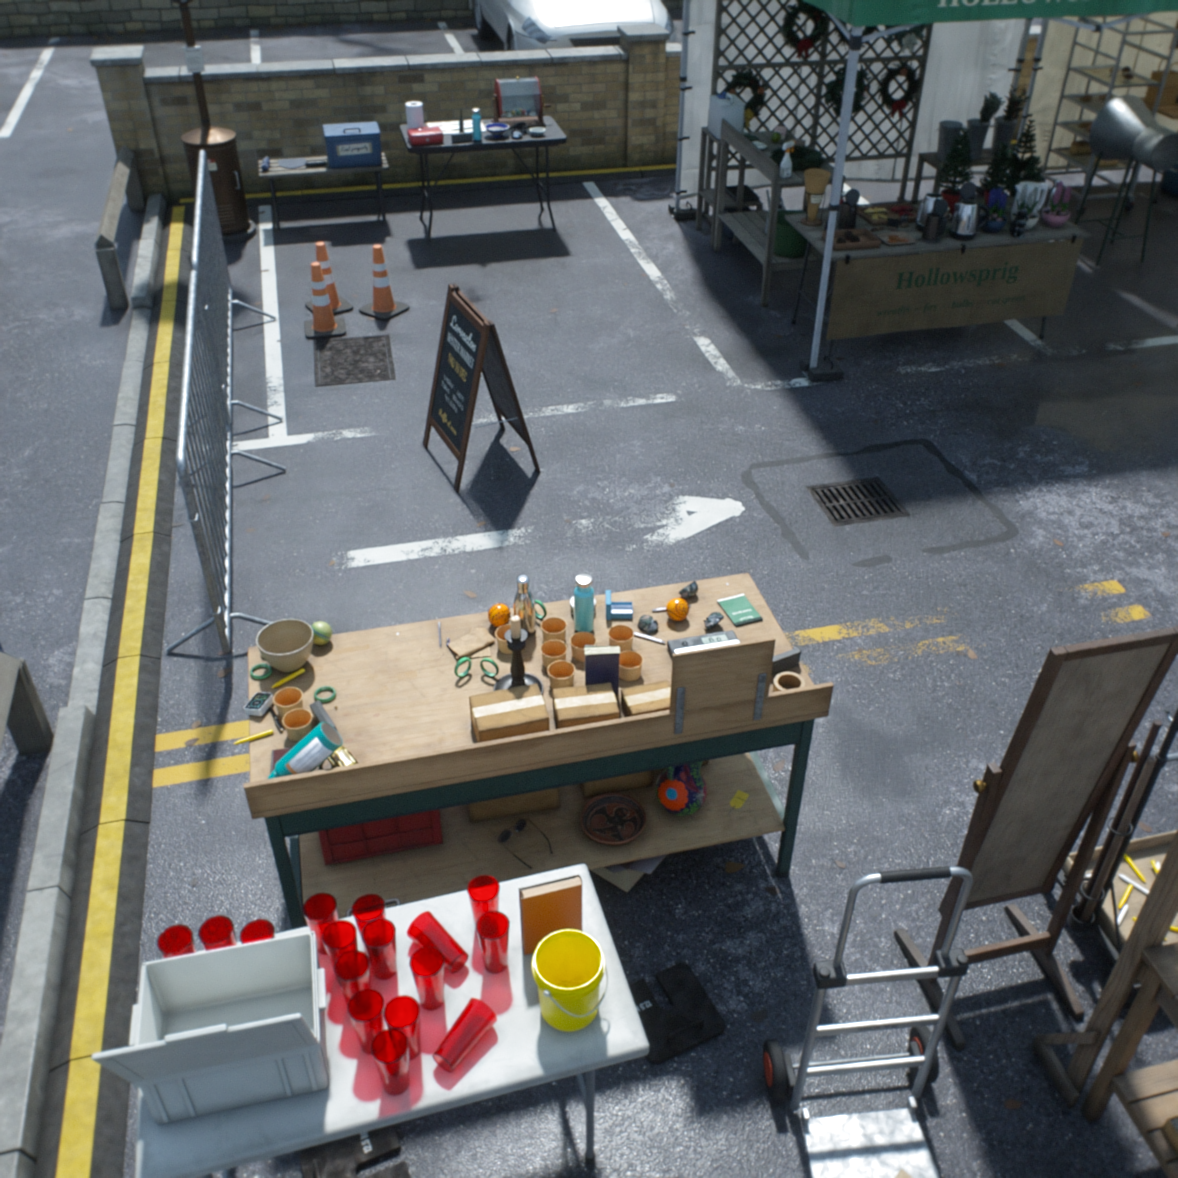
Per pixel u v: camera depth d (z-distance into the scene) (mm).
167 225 9239
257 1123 2704
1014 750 3146
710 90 9136
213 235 7324
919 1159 3393
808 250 7666
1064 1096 3541
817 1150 3411
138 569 5568
